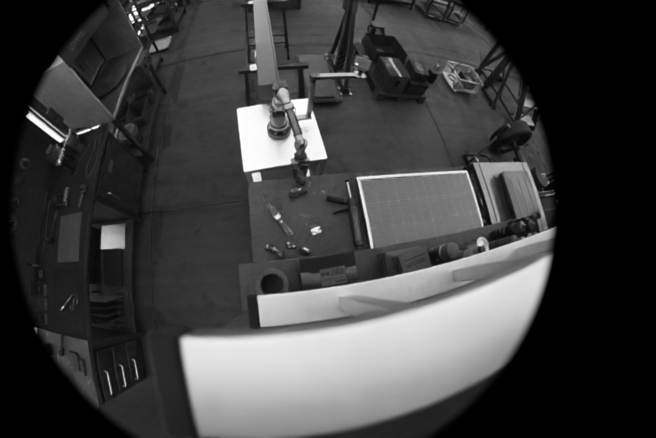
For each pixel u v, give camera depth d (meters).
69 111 1.414
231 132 2.616
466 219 1.318
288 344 0.099
